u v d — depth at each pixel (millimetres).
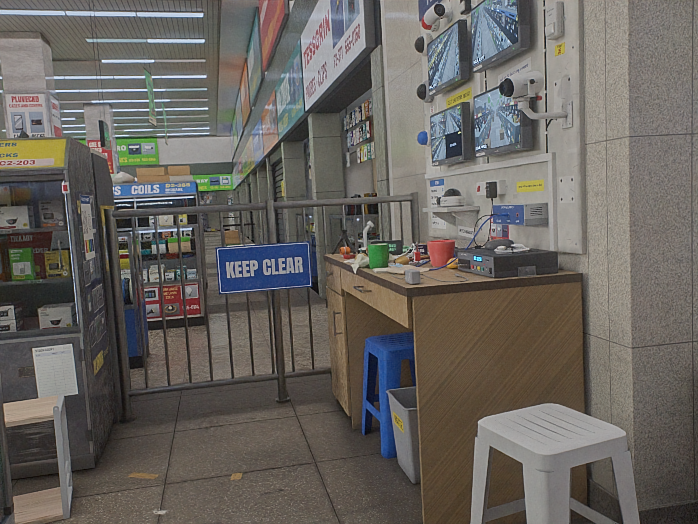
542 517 1494
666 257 1811
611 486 1961
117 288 3204
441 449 1933
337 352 3102
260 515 2186
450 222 2986
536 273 1995
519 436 1593
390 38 3863
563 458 1504
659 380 1840
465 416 1940
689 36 1768
